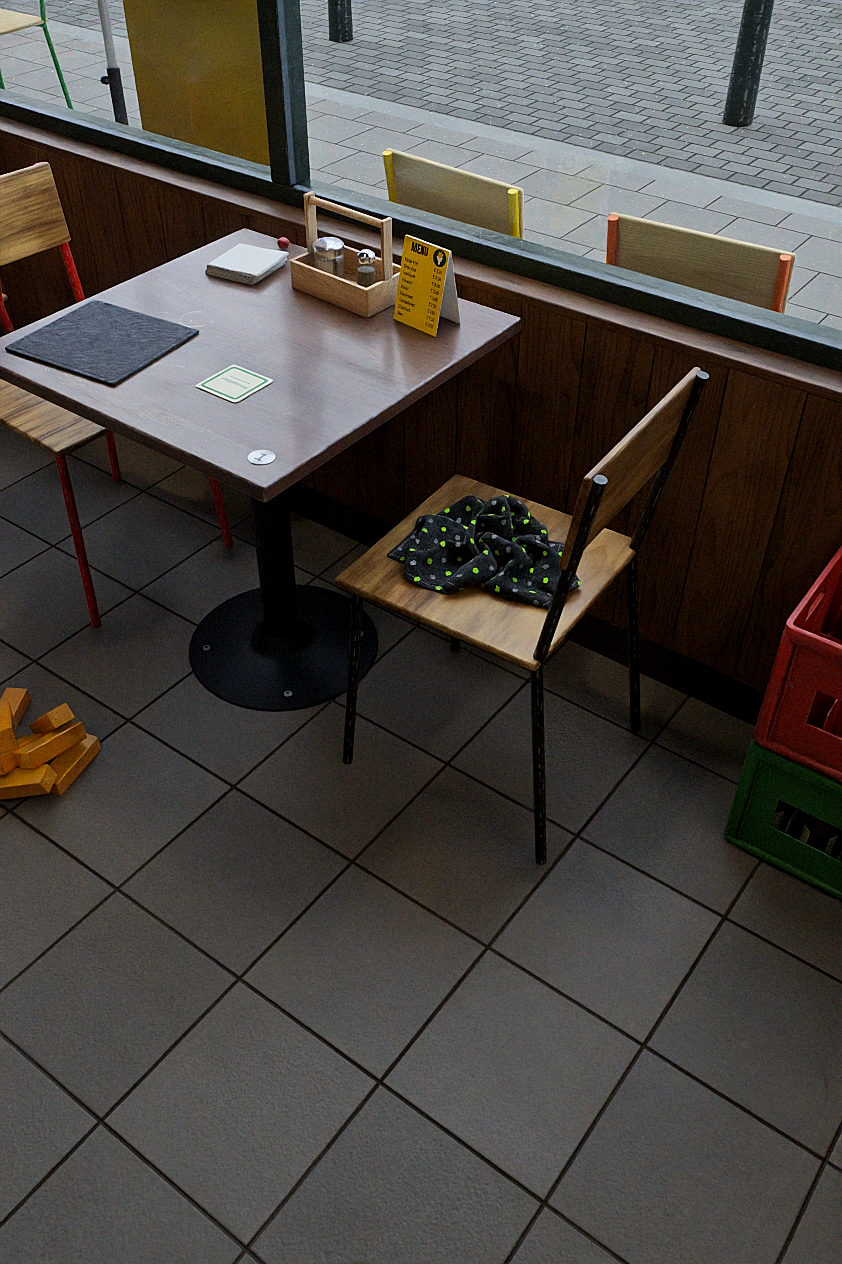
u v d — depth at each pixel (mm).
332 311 2082
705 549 2161
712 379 1955
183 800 2169
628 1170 1648
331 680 2406
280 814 2144
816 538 2000
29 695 2383
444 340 1998
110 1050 1784
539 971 1893
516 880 2032
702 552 2169
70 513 2352
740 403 1947
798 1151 1670
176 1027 1814
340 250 2109
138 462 3062
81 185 2710
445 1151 1667
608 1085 1744
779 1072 1762
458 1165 1652
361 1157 1660
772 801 1973
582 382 2126
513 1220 1595
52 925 1957
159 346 1965
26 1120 1700
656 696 2389
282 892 2010
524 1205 1611
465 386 2309
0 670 2441
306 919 1968
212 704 2365
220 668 2431
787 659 1773
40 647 2497
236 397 1839
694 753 2267
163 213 2586
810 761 1859
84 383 1876
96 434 2288
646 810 2155
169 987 1868
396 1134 1686
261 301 2112
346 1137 1682
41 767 2127
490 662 2467
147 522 2854
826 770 1848
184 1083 1744
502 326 2039
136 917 1970
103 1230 1584
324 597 2617
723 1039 1803
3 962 1902
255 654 2452
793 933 1951
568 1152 1667
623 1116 1708
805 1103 1725
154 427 1772
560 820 2136
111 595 2634
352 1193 1622
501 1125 1697
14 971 1889
